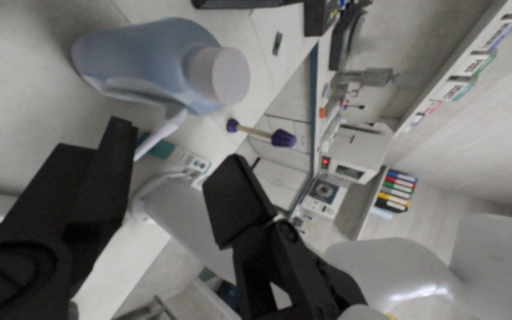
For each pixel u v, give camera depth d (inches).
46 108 6.44
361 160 60.26
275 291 6.22
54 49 6.04
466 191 74.15
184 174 12.96
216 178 3.14
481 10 28.46
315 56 26.15
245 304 2.05
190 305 84.71
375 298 7.37
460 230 9.54
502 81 35.50
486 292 8.28
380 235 78.67
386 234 78.18
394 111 53.97
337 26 27.39
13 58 5.47
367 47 41.13
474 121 45.51
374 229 80.47
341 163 63.25
